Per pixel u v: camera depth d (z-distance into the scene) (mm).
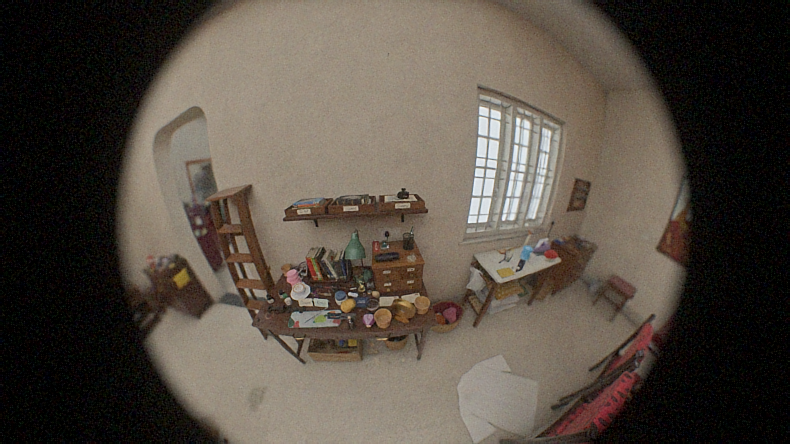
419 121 898
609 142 1054
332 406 673
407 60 716
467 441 444
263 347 963
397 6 516
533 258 1252
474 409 647
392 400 774
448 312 1427
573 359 730
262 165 817
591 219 1545
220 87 488
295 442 348
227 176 769
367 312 842
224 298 1313
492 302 1253
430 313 841
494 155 1215
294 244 1091
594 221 1492
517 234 1438
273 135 761
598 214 1418
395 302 770
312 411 599
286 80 632
